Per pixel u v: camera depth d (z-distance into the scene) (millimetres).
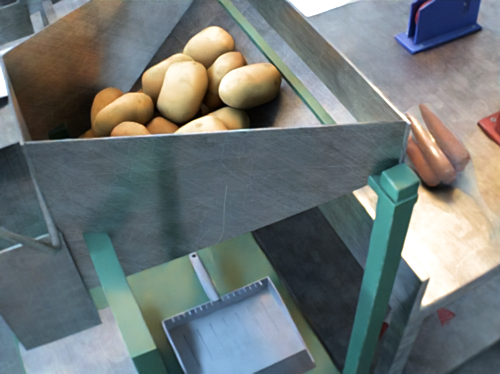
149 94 836
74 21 834
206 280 1288
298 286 1562
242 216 732
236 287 1335
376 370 1174
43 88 841
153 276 1364
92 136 892
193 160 664
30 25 1242
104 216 726
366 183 700
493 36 1365
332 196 713
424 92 1234
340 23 1422
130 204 711
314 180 693
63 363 1164
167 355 1218
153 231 747
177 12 995
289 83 819
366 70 1294
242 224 742
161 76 836
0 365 1638
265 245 1664
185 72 801
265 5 885
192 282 1349
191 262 1330
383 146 660
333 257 1622
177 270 1374
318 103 782
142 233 750
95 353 1182
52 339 871
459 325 1439
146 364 644
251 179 688
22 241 662
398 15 1438
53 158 656
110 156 656
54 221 730
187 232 750
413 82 1258
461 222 992
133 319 658
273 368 1180
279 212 729
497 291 1498
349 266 1597
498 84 1241
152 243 764
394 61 1312
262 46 875
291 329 1246
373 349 932
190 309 1246
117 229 743
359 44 1361
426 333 1432
